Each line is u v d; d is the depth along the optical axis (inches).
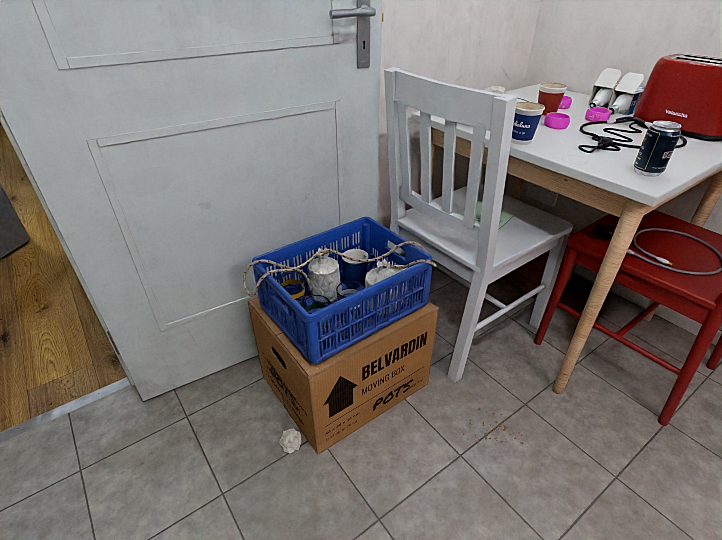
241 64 40.05
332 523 42.73
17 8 30.54
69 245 40.36
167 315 49.70
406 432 50.95
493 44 63.87
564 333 64.38
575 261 53.15
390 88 45.80
